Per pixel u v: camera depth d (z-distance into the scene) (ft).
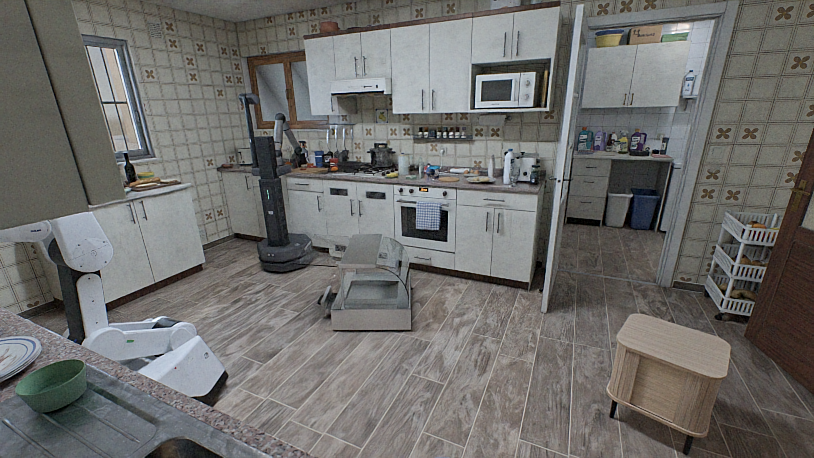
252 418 6.150
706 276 9.658
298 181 12.338
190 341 6.189
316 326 8.724
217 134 13.668
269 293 10.368
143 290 10.372
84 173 0.605
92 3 9.815
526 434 5.718
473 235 10.158
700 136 8.793
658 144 14.958
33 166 0.545
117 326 5.726
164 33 11.552
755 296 8.498
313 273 11.567
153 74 11.405
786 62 7.820
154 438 2.332
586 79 14.502
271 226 11.385
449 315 9.039
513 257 9.847
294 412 6.250
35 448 2.308
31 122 0.537
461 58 9.579
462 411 6.181
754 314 7.638
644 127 14.989
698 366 4.951
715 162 8.850
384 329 8.393
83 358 3.136
